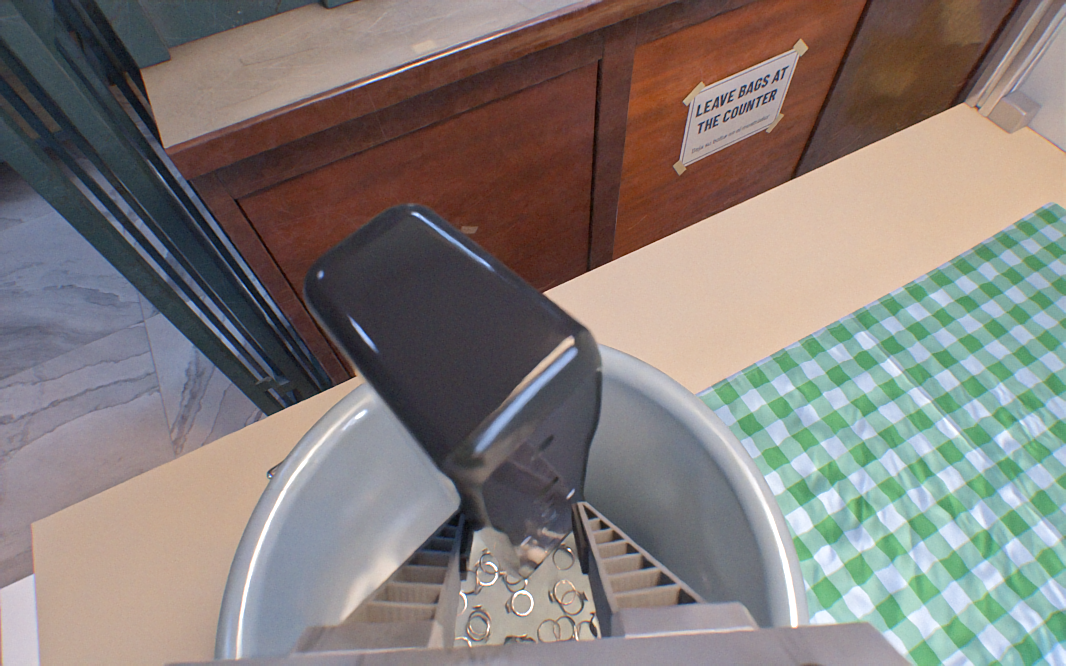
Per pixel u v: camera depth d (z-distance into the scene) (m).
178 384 1.622
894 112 1.563
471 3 0.798
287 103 0.697
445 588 0.143
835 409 0.626
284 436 0.627
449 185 0.951
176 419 1.567
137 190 0.780
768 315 0.691
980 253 0.730
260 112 0.689
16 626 0.538
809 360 0.657
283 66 0.735
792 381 0.644
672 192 1.300
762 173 1.443
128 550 0.569
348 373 1.198
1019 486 0.577
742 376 0.649
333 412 0.347
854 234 0.752
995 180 0.796
